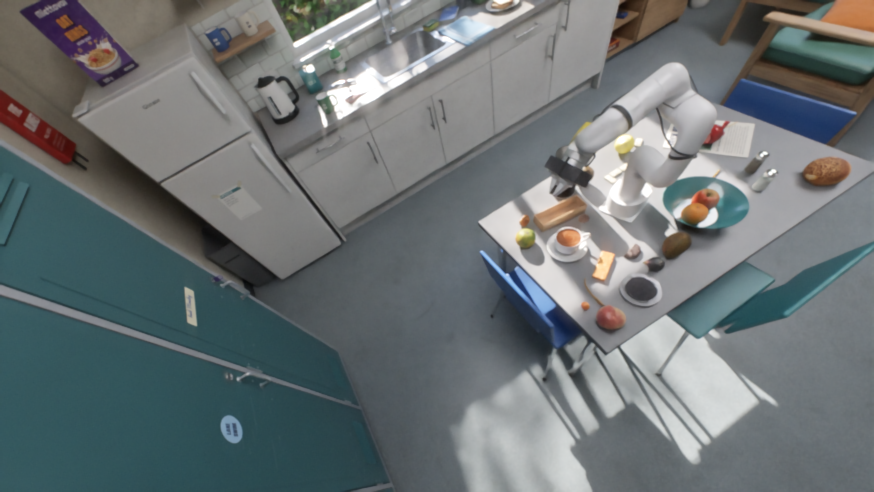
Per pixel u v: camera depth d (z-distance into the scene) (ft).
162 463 1.893
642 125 4.750
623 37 9.432
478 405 5.538
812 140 3.936
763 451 4.342
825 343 4.771
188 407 2.294
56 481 1.420
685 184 3.879
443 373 5.973
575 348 5.615
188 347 2.644
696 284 3.419
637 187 3.664
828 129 3.973
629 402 5.010
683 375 5.013
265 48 6.251
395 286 7.252
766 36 6.072
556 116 8.801
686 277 3.482
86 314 1.996
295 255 7.678
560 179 3.273
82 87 5.440
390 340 6.594
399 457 5.432
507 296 4.631
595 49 7.919
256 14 5.844
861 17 5.463
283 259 7.585
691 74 8.324
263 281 8.228
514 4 6.367
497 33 6.248
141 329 2.312
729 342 5.084
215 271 7.145
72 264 2.108
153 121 4.619
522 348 5.844
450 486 5.037
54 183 2.355
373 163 7.110
